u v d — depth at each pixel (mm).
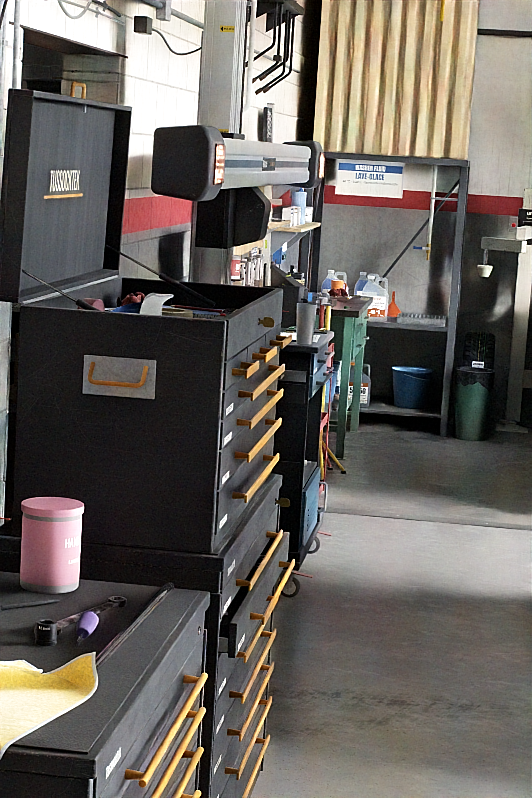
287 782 4763
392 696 5585
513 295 11621
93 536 3419
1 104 4410
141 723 2646
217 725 3501
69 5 5085
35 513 3104
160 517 3394
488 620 6592
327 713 5374
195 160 4425
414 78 10722
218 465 3388
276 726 5223
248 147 5280
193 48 7148
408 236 11667
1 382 4686
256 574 3663
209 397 3345
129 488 3394
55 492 3418
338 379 11426
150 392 3357
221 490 3425
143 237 6436
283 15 9188
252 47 8425
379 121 10792
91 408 3382
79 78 5822
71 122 3787
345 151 10846
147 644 2847
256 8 8551
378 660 5977
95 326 3357
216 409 3346
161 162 4439
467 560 7571
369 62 10719
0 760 2330
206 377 3340
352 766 4919
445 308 11700
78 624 2855
